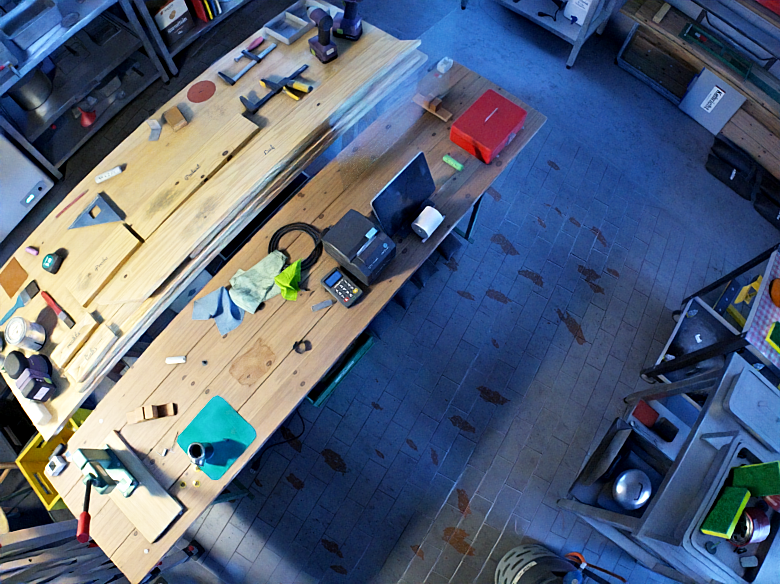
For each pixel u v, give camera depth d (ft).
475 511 6.276
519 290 7.446
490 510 6.281
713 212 8.050
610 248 7.732
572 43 8.560
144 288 4.348
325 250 4.802
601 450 5.890
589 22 7.875
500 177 8.181
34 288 4.572
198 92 5.553
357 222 4.550
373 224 4.544
